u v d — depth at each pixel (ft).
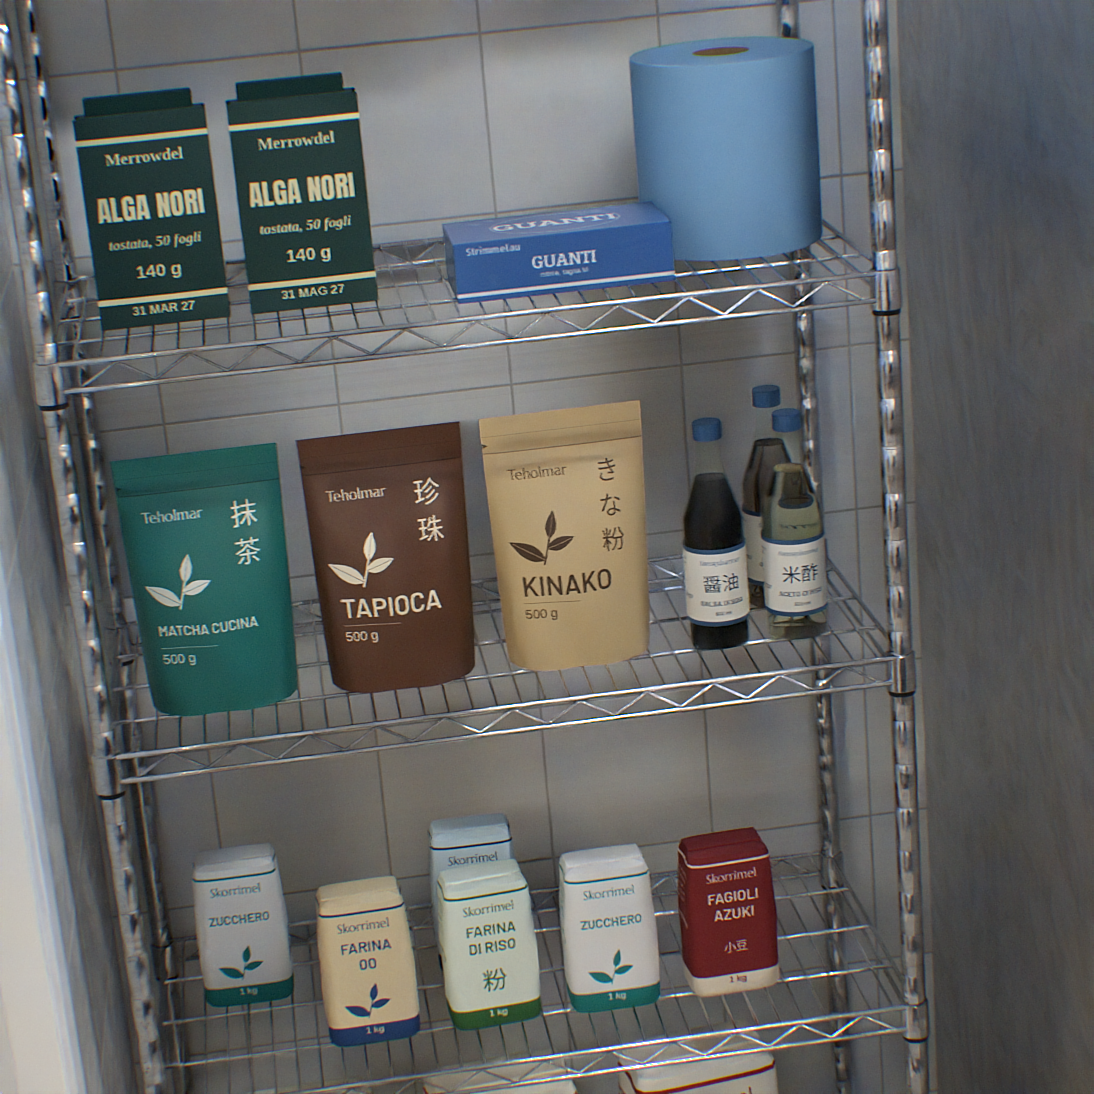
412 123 9.240
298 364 8.062
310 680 9.846
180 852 9.994
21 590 8.163
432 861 9.443
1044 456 8.170
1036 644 8.511
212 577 8.562
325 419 9.535
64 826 8.618
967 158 8.635
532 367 9.581
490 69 9.218
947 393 9.254
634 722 10.082
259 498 8.576
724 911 9.150
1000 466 8.684
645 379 9.654
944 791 10.010
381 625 8.656
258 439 9.525
